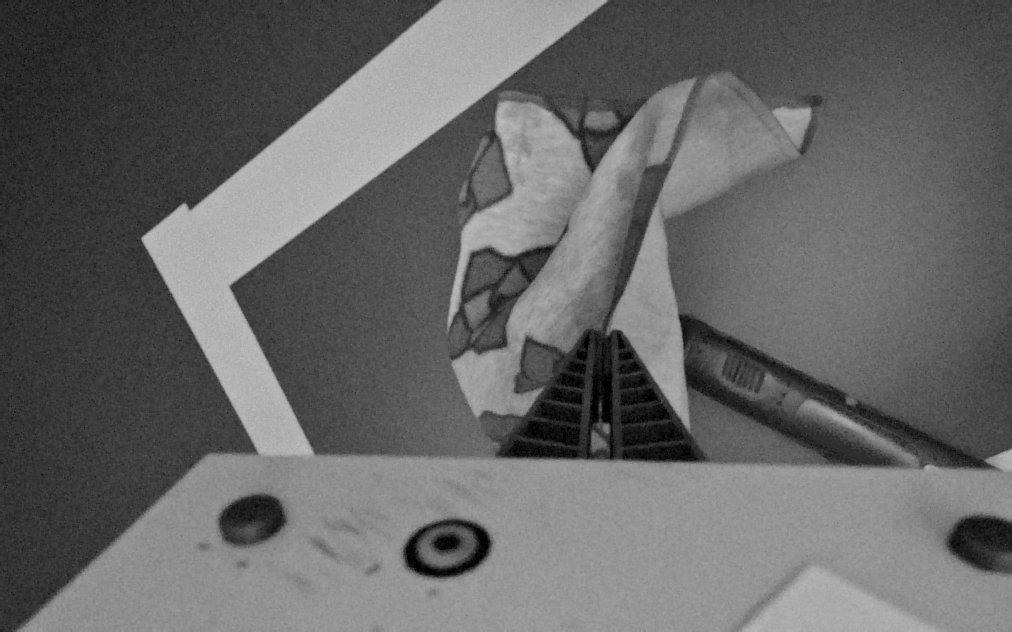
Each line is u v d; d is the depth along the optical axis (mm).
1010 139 208
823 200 223
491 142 224
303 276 269
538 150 230
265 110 246
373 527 56
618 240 190
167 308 286
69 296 293
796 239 229
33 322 302
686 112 161
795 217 227
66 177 271
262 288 274
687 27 211
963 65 203
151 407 309
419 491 61
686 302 245
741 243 233
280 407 295
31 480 341
